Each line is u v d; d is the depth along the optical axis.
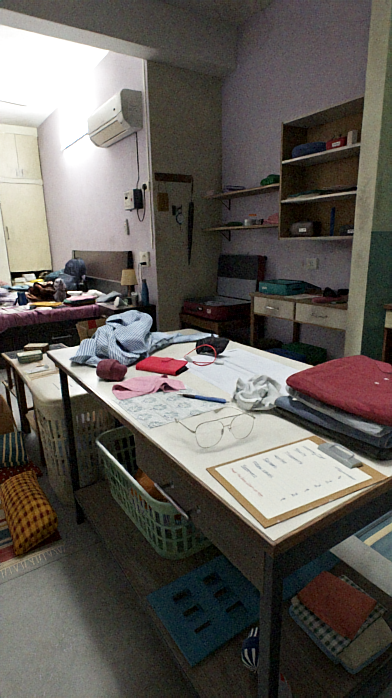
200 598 1.092
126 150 3.996
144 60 3.442
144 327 1.366
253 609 1.068
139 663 1.108
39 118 6.012
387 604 1.084
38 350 2.410
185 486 0.767
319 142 2.825
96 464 1.970
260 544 0.543
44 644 1.167
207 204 4.039
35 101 5.295
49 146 6.105
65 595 1.328
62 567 1.443
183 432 0.832
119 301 3.833
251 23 3.412
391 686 1.036
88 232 5.290
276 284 2.982
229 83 3.754
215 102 3.851
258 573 0.608
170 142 3.688
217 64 3.537
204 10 3.296
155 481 0.887
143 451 0.918
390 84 1.982
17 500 1.574
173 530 1.198
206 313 3.665
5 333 3.717
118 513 1.475
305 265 3.350
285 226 3.191
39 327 3.872
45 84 4.740
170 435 0.821
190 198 3.921
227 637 0.997
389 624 1.028
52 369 2.170
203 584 1.132
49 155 6.180
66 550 1.522
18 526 1.484
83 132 4.784
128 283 4.040
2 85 4.739
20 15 2.707
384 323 2.391
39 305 4.235
